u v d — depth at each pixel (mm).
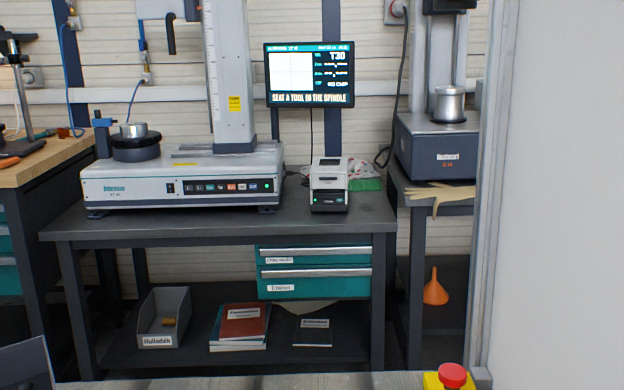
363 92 2222
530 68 632
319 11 2161
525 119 650
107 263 2340
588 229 508
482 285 788
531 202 638
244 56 1706
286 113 2290
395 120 1976
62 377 1894
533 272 638
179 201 1725
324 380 843
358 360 1856
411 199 1573
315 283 1736
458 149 1652
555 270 580
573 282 540
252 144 1800
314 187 1683
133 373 2127
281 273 1701
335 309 2153
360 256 1706
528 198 647
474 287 782
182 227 1623
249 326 1954
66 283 1708
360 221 1629
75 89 2220
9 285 1739
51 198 1841
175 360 1863
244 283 2386
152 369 2147
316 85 1833
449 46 1880
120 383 853
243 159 1780
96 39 2198
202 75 2241
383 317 1746
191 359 1865
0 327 2107
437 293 1978
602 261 485
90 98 2232
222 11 1659
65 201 1940
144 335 1915
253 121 1882
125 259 2504
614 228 465
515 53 677
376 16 2167
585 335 520
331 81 1817
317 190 1699
